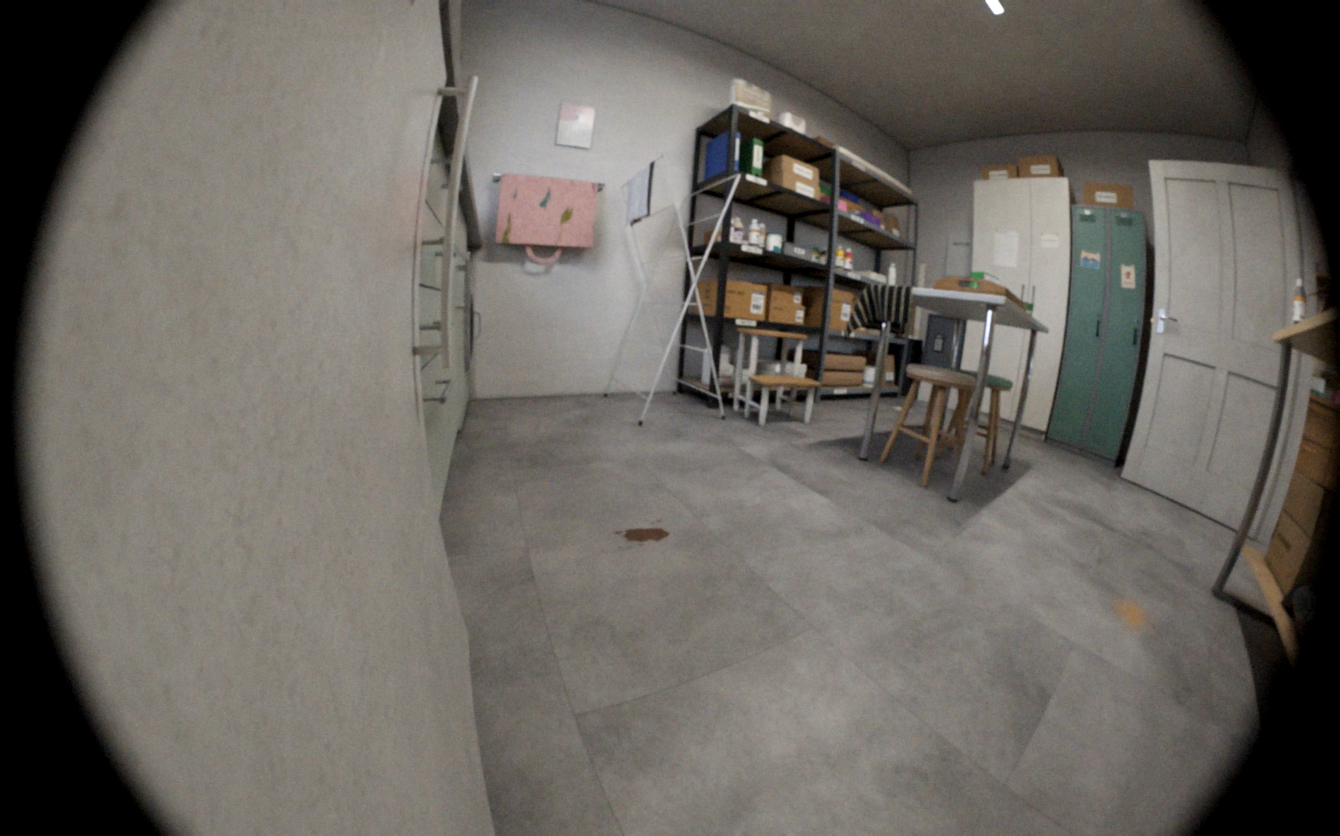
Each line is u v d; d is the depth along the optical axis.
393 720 0.140
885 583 0.771
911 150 3.177
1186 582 0.447
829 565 0.850
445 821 0.136
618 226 2.194
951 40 1.395
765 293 2.353
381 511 0.220
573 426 1.759
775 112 2.429
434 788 0.149
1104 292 1.528
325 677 0.092
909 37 1.535
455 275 1.045
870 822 0.269
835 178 2.295
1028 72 1.307
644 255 2.319
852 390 2.871
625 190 2.146
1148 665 0.301
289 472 0.103
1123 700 0.270
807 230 2.840
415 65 0.190
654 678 0.528
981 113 2.057
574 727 0.421
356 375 0.189
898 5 1.276
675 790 0.341
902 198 2.822
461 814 0.168
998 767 0.285
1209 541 0.560
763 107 2.040
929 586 0.745
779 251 2.274
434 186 0.550
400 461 0.288
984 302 1.007
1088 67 0.902
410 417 0.340
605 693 0.489
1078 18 0.618
